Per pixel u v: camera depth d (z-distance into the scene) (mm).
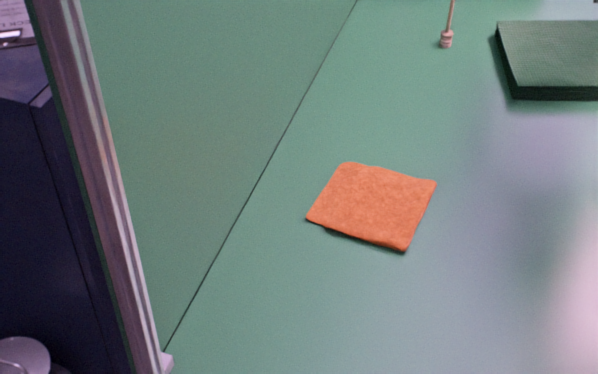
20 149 1117
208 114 778
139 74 612
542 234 950
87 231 1245
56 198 1174
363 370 803
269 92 966
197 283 869
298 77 1085
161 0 620
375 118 1108
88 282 1319
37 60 1113
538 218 970
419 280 892
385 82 1172
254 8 839
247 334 832
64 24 464
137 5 584
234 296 869
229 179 892
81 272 1302
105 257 630
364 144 1066
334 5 1194
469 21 1302
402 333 838
